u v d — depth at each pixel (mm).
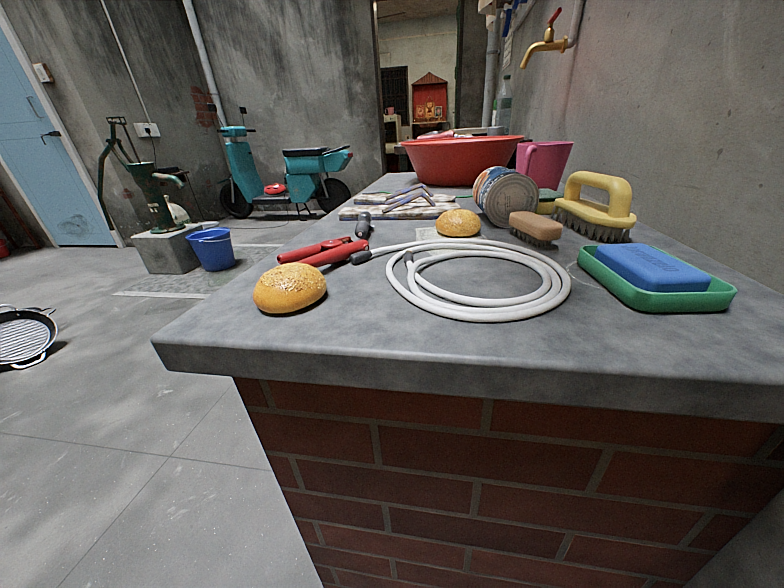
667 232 445
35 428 1072
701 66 393
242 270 2266
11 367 1385
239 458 931
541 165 655
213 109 2966
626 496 323
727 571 336
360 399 315
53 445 1006
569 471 318
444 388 247
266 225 3411
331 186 3369
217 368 281
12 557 733
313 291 302
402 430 329
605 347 232
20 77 2287
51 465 943
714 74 373
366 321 281
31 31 2146
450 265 385
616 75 600
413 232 518
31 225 3016
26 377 1318
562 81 901
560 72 921
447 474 355
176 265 2221
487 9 385
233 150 3237
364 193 763
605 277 308
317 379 266
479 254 402
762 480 280
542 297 288
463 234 468
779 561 285
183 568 697
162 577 685
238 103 3479
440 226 482
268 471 890
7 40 2173
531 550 409
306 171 3234
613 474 309
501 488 351
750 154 325
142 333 1579
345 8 2912
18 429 1072
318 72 3204
